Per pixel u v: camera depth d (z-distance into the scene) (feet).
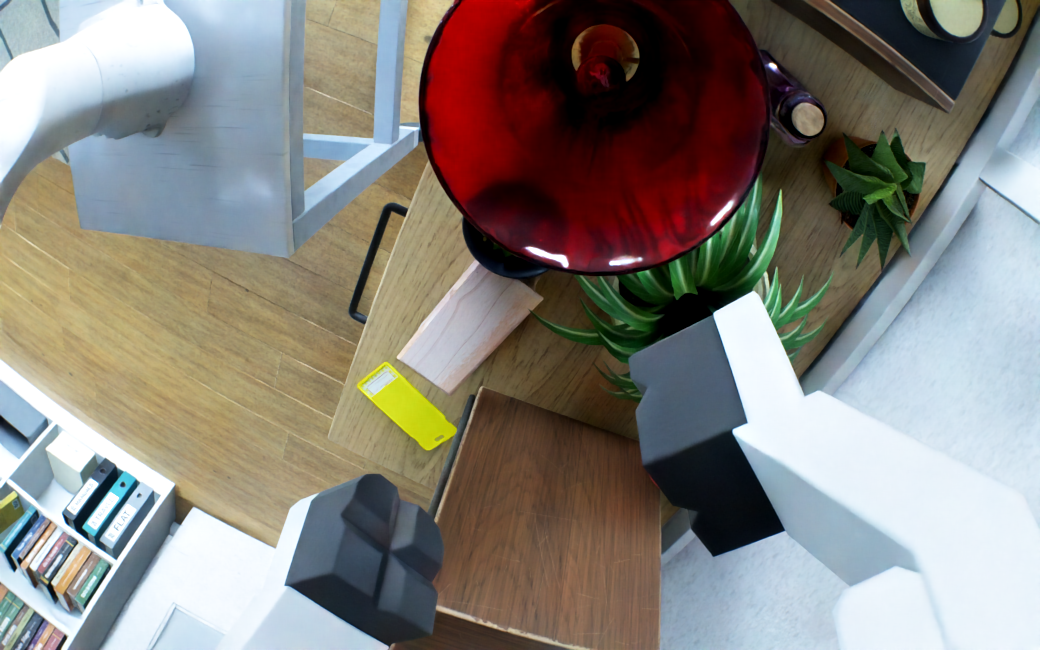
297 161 2.126
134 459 6.394
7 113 1.150
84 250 4.799
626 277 1.327
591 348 2.067
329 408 5.242
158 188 2.137
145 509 6.121
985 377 1.178
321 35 3.513
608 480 2.004
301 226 2.275
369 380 2.300
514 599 1.517
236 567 6.224
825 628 1.346
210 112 1.934
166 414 5.785
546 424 2.142
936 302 1.481
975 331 1.272
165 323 5.079
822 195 1.643
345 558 0.212
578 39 1.314
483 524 1.698
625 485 2.007
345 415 2.427
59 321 5.406
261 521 6.461
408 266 2.011
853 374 1.780
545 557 1.665
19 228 4.814
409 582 0.235
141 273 4.815
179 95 1.864
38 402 6.092
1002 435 1.050
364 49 3.539
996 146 1.296
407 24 3.418
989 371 1.170
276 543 6.655
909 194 1.365
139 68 1.588
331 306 4.649
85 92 1.372
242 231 2.187
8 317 5.608
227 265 4.606
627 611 1.580
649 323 1.311
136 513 5.857
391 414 2.367
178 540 6.128
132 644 4.841
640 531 1.852
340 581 0.207
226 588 5.950
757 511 0.169
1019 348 1.085
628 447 2.175
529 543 1.691
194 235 2.232
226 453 5.903
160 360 5.358
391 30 2.828
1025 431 0.979
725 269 1.294
